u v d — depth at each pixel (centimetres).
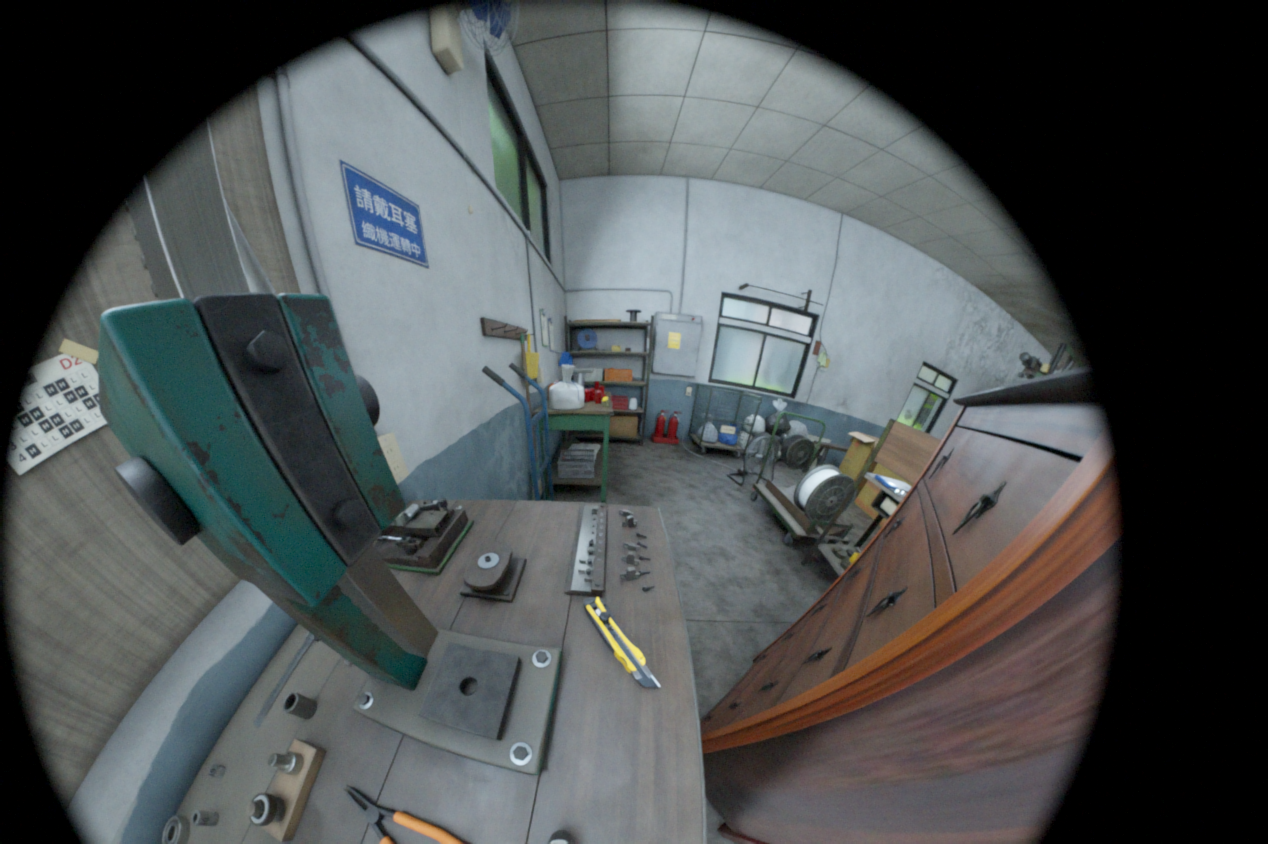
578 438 358.6
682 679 26.4
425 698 21.9
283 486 5.4
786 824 29.1
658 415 330.8
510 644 28.4
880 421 228.7
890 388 193.2
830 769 21.0
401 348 49.8
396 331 46.4
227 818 10.1
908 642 12.5
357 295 32.8
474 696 22.3
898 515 37.1
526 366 129.0
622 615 34.0
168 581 13.2
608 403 180.7
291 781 15.0
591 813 17.0
